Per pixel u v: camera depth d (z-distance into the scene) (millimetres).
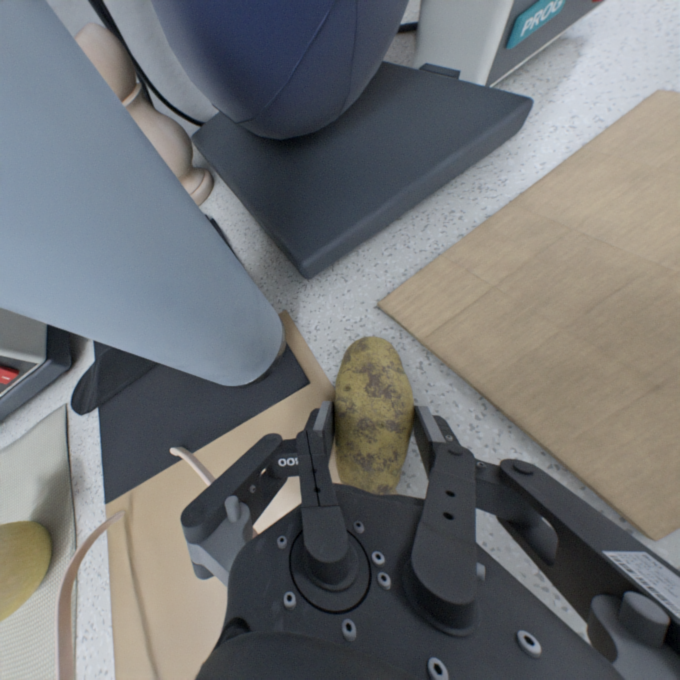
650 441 111
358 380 142
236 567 68
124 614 178
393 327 177
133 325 88
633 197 146
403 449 126
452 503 70
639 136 156
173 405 222
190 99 375
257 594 60
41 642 193
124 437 231
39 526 218
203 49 144
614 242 141
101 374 269
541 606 51
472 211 184
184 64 182
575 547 63
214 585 162
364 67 163
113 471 222
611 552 57
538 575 113
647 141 153
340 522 67
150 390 240
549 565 71
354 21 136
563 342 135
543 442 124
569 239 150
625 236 140
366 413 132
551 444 123
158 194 74
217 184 332
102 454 234
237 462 109
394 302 178
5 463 288
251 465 105
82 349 317
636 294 130
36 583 199
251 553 70
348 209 188
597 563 58
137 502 206
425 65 214
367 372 141
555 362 133
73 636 185
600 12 202
